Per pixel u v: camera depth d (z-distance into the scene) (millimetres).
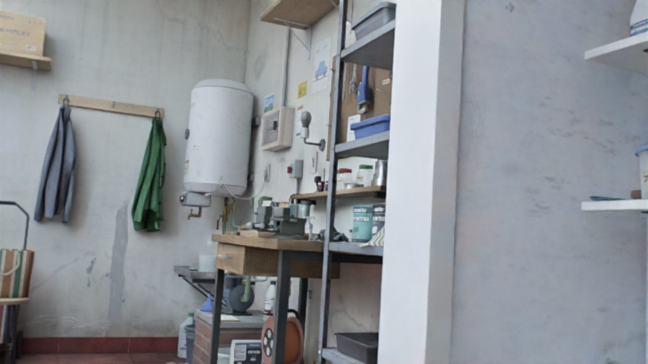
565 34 1308
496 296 1186
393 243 1235
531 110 1254
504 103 1226
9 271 3141
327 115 3107
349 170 2654
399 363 1171
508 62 1237
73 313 4025
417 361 1116
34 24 3803
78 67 4137
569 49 1310
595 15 1349
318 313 2968
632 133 1374
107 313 4112
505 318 1192
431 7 1191
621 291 1327
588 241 1296
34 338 3920
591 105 1326
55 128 3931
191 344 3884
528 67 1258
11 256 3148
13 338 3138
